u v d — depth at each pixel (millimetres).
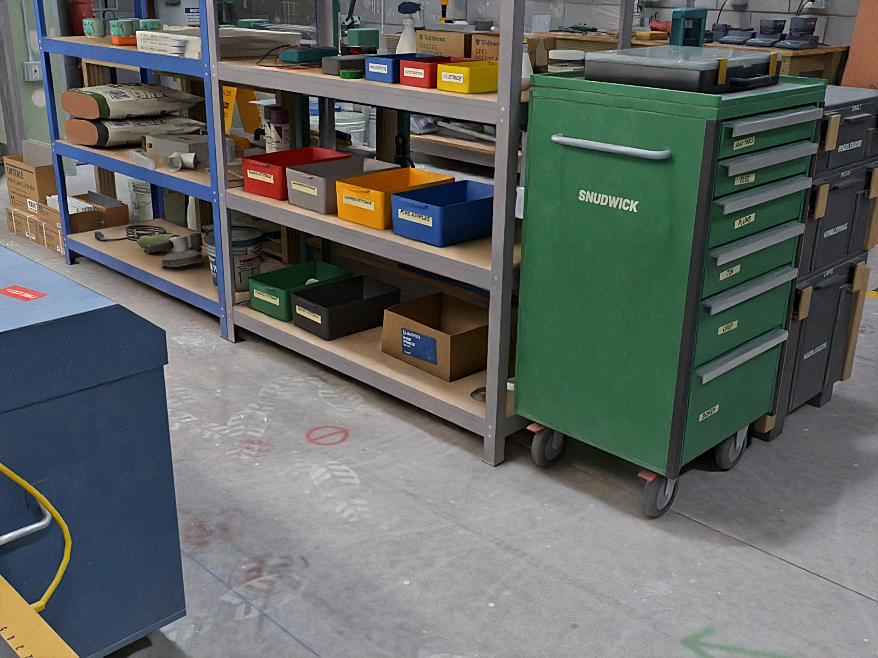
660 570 2051
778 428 2638
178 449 2523
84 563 1564
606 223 2077
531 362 2335
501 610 1914
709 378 2068
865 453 2569
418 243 2525
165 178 3301
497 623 1876
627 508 2285
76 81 7861
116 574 1615
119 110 3613
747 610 1928
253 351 3169
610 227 2072
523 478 2411
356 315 2982
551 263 2214
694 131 1875
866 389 2966
